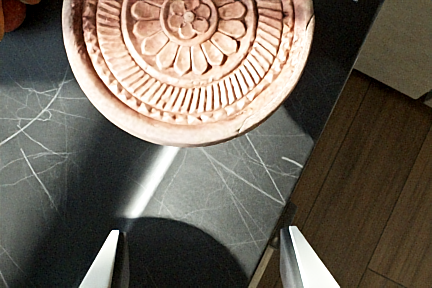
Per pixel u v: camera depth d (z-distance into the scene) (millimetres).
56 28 484
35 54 480
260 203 477
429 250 1415
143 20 392
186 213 473
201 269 469
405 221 1420
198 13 394
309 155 484
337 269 1399
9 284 460
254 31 396
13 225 465
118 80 388
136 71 388
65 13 388
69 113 477
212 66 393
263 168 480
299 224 1406
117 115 383
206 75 391
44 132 474
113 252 181
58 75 480
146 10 394
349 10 498
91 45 388
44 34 483
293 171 481
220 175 478
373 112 1444
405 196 1426
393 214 1420
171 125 385
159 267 468
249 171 479
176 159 477
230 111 389
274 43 396
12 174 469
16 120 474
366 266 1403
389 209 1421
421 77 1249
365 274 1401
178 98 389
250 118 387
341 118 1438
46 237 466
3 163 470
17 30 482
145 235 470
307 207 1411
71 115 477
